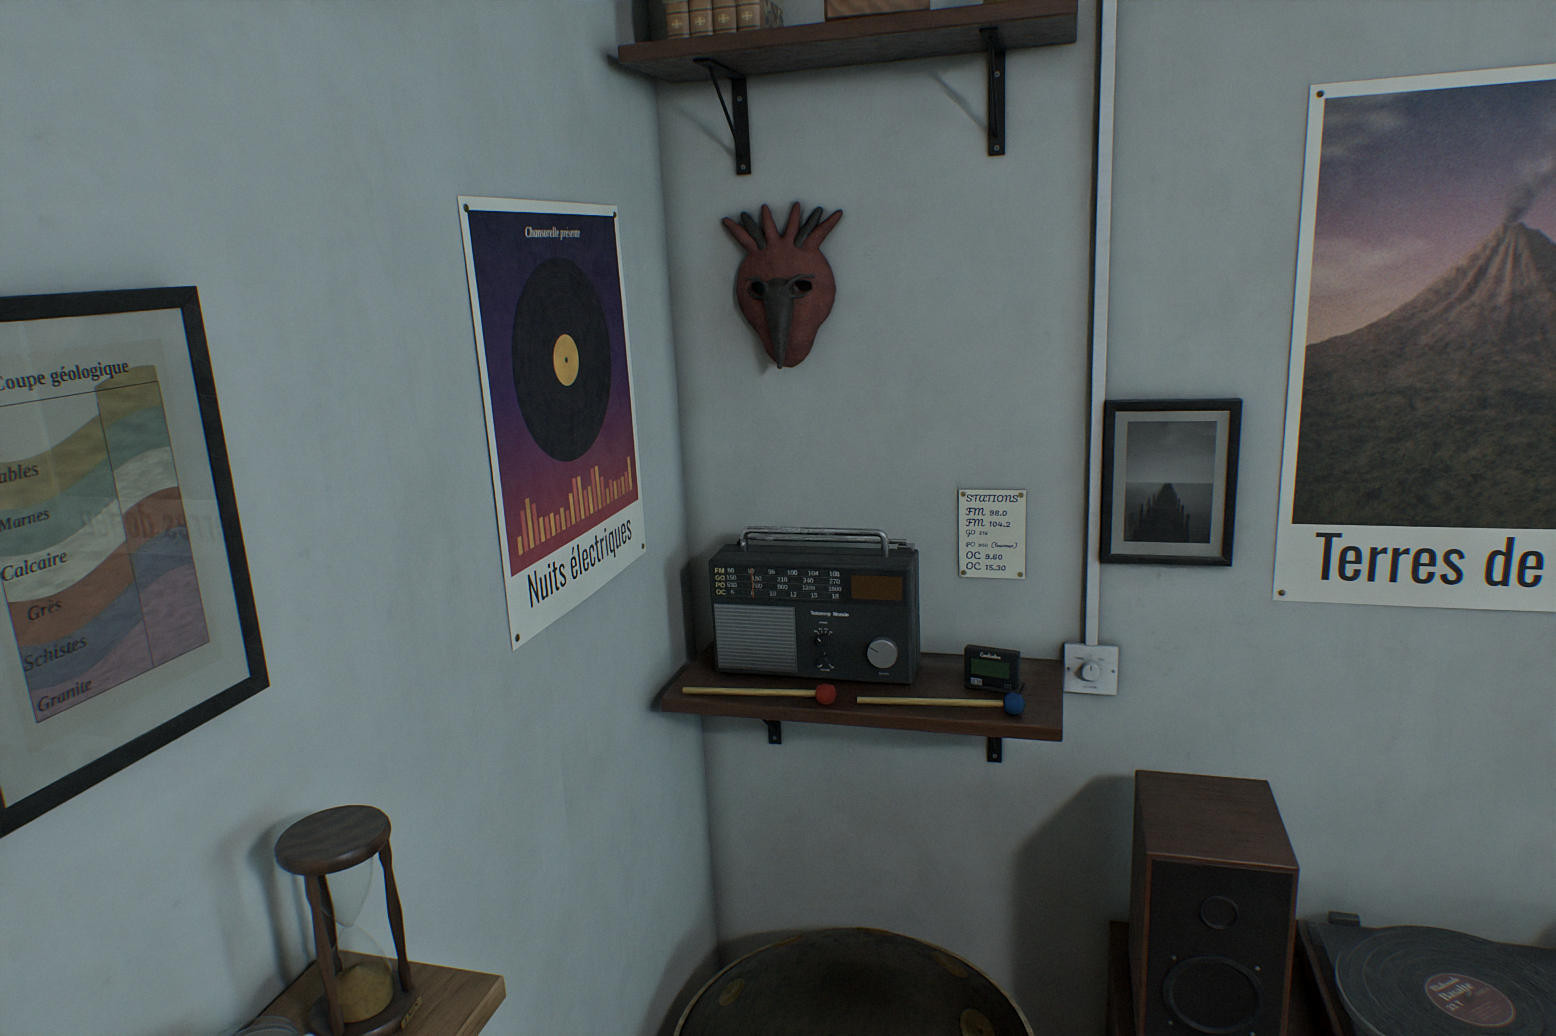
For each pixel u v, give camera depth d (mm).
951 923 1775
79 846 660
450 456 1051
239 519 752
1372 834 1543
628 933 1515
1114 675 1572
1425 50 1280
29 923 629
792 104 1501
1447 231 1320
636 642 1523
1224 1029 1346
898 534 1623
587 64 1332
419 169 992
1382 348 1373
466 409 1078
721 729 1801
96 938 673
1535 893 1501
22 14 614
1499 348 1337
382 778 955
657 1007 1632
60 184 639
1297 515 1456
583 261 1325
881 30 1255
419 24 987
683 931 1740
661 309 1591
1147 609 1548
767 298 1524
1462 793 1493
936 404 1555
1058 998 1756
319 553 868
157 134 706
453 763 1067
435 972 843
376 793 947
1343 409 1405
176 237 723
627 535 1478
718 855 1869
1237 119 1354
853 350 1568
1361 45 1297
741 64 1407
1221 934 1315
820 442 1619
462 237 1064
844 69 1469
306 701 857
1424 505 1408
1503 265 1313
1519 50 1255
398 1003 792
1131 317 1450
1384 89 1300
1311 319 1388
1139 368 1465
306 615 855
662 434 1605
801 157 1516
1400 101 1298
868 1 1260
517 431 1174
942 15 1233
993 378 1523
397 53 956
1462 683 1455
